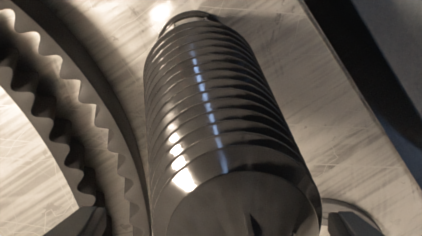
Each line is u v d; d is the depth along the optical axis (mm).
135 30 337
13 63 317
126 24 336
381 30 489
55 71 341
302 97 360
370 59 760
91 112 352
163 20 337
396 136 629
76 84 345
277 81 355
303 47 349
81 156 345
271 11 340
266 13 340
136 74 346
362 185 384
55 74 342
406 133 624
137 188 336
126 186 341
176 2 334
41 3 321
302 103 361
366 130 371
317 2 959
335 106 364
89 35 336
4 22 330
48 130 323
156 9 334
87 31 335
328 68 355
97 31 336
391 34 491
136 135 359
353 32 831
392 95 683
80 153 347
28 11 301
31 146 356
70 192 368
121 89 348
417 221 397
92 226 141
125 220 378
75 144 355
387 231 398
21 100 316
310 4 968
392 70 503
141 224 344
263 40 346
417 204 392
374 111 679
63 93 346
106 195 371
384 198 389
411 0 483
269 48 348
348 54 797
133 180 334
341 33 847
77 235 132
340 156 376
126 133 335
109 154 362
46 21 310
